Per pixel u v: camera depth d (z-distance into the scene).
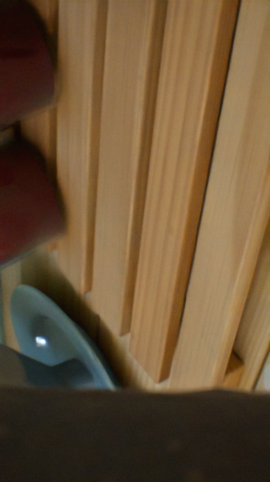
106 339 0.755
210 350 0.539
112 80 0.493
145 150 0.510
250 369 0.573
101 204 0.574
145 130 0.497
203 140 0.452
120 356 0.746
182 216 0.496
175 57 0.433
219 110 0.475
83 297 0.755
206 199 0.467
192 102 0.438
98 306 0.655
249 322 0.548
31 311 0.823
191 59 0.422
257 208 0.435
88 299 0.748
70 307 0.792
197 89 0.430
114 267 0.601
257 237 0.456
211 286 0.504
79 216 0.611
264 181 0.421
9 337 0.995
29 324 0.847
